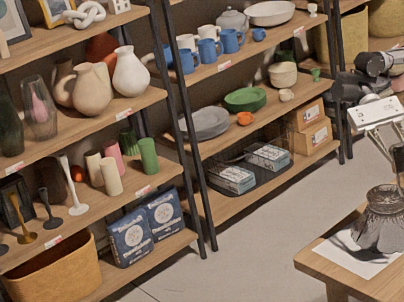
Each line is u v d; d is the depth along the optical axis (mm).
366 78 1651
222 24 3138
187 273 3060
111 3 2552
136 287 3029
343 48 3441
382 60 1635
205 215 3089
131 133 3031
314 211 3330
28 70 2711
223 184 3358
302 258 1783
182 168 2900
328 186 3516
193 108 3266
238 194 3274
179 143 2854
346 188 3466
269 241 3172
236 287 2907
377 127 1615
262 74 3628
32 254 2497
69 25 2551
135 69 2667
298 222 3270
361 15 3512
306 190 3521
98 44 2749
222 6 3322
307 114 3475
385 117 1604
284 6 3352
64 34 2442
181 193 3406
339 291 1809
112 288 2801
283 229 3240
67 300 2708
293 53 3722
